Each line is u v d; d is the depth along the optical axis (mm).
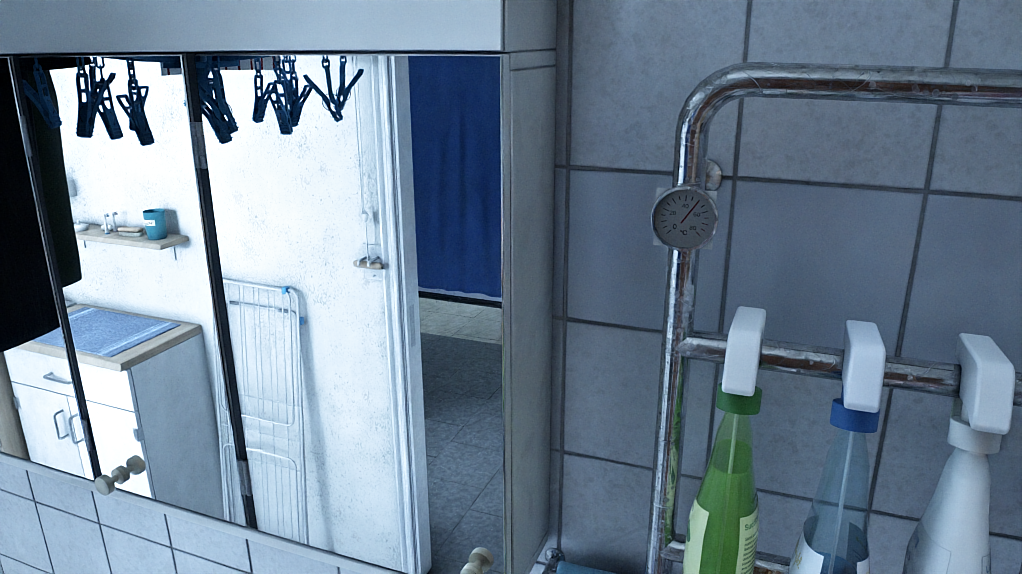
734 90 521
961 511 494
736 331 535
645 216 686
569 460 797
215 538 1059
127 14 673
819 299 651
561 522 826
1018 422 620
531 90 620
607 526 805
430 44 575
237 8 628
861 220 619
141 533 1124
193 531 1073
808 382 677
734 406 549
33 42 727
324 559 795
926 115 578
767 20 600
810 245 640
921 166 590
